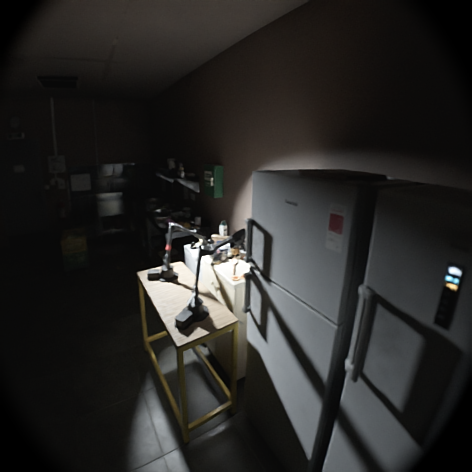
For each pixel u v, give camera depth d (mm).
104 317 3080
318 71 1768
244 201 2815
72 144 5268
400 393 839
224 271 2122
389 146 1402
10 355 2291
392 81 1326
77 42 2377
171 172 4225
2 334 2559
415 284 777
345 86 1598
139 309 3282
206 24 2190
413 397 793
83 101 5202
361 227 1004
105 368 2330
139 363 2427
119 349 2586
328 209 1053
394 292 844
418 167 1273
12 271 4049
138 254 5000
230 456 1647
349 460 1062
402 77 1273
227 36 2449
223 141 3074
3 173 4597
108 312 3183
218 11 1958
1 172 4569
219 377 2313
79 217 5379
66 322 2925
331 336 1106
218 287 2145
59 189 5304
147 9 1886
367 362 961
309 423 1280
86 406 1924
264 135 2390
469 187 1056
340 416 1101
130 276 4129
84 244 4070
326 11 1622
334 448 1144
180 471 1536
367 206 998
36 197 5068
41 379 2100
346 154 1665
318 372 1195
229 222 3166
